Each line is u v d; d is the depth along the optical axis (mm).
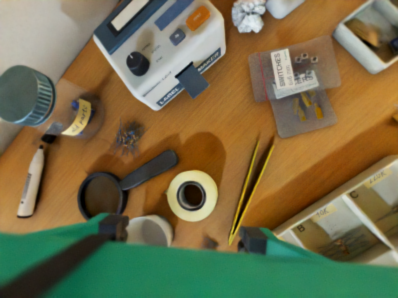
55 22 230
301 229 180
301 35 193
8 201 274
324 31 188
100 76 248
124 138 227
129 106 236
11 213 272
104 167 239
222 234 201
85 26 258
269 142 195
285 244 77
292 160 189
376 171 156
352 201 160
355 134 177
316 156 184
